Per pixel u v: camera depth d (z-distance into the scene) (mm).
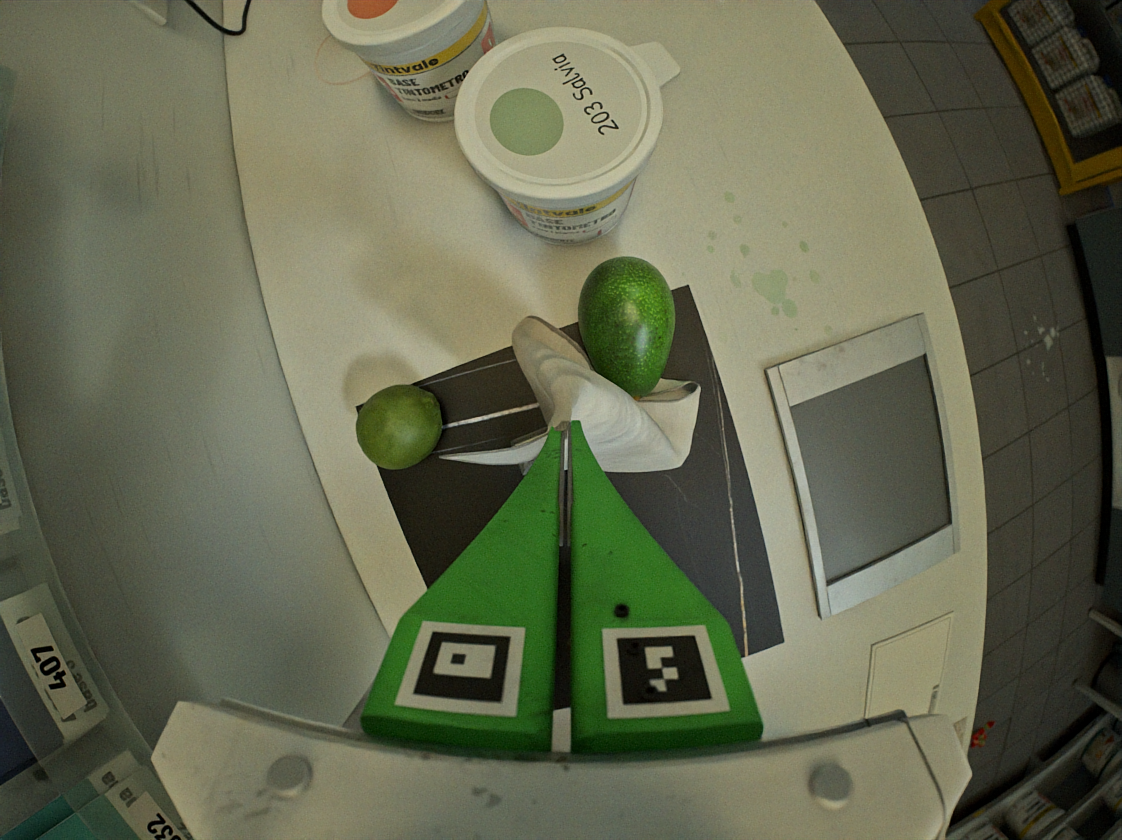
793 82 317
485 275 361
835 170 324
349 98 352
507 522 106
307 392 385
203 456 268
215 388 297
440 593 81
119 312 217
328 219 367
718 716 55
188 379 271
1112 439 1017
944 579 351
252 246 376
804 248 335
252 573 277
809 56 311
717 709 56
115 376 207
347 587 380
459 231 359
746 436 356
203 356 291
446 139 351
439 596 80
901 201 320
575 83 218
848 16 1036
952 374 332
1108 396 1012
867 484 347
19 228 139
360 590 398
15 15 93
